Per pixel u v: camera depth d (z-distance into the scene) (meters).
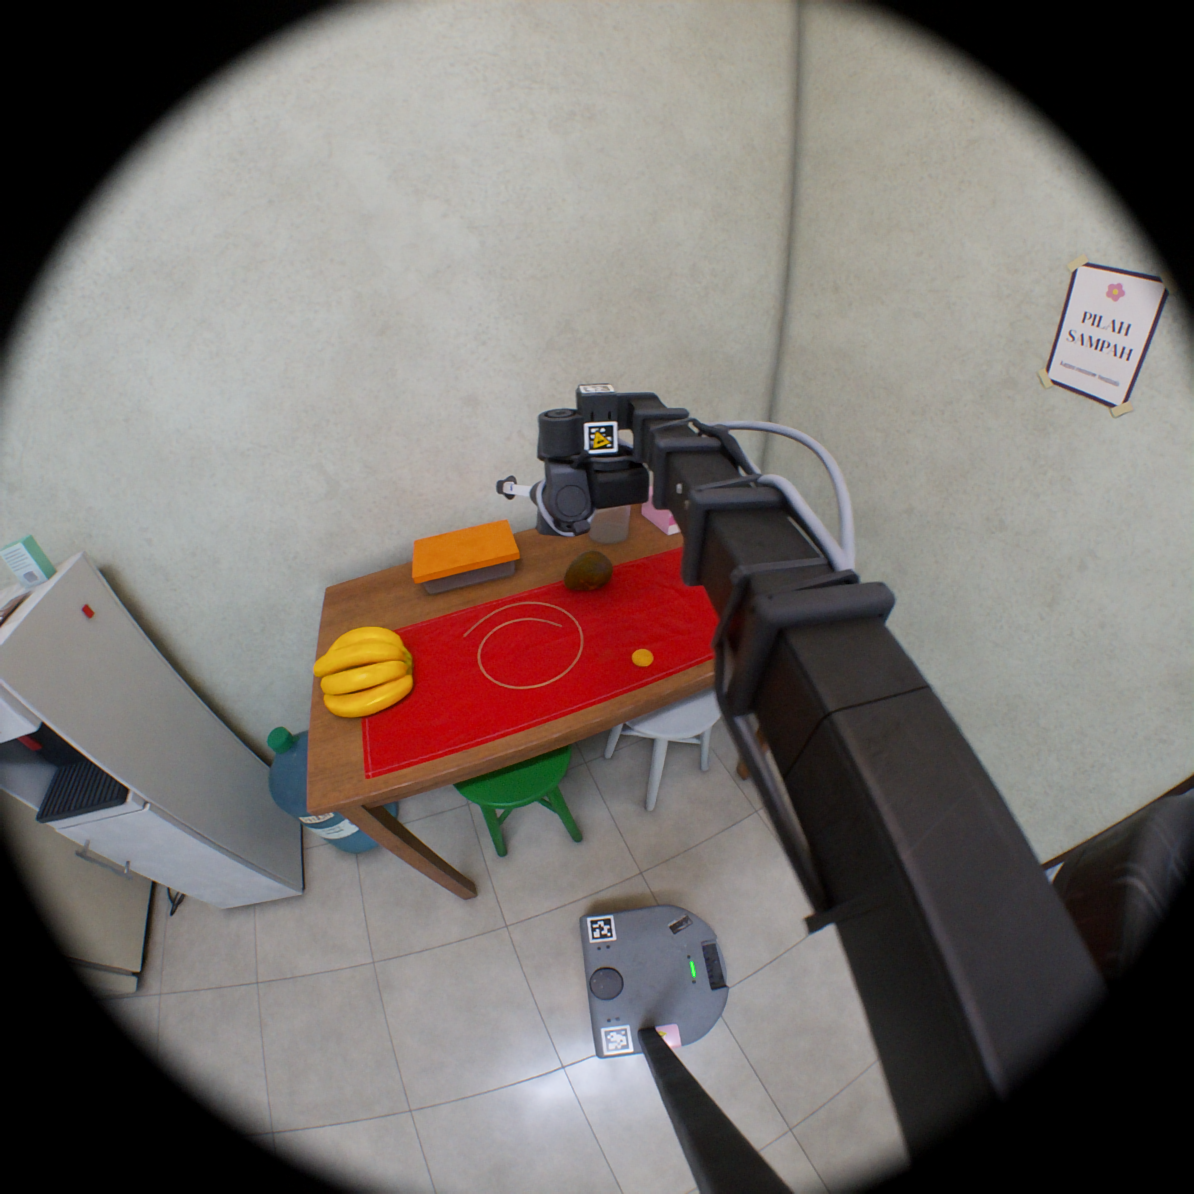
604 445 0.379
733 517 0.190
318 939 0.792
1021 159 0.285
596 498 0.400
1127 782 0.387
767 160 0.635
